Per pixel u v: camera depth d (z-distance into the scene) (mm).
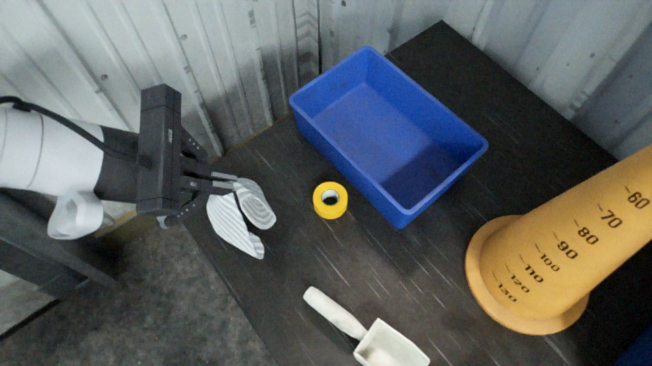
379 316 620
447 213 691
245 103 1537
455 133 688
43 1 886
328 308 599
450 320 617
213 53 1278
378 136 752
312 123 669
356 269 651
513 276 559
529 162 731
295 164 734
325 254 662
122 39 1060
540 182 713
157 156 402
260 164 735
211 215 633
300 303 630
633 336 604
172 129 419
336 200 703
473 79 812
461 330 611
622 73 683
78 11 945
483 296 621
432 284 640
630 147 745
